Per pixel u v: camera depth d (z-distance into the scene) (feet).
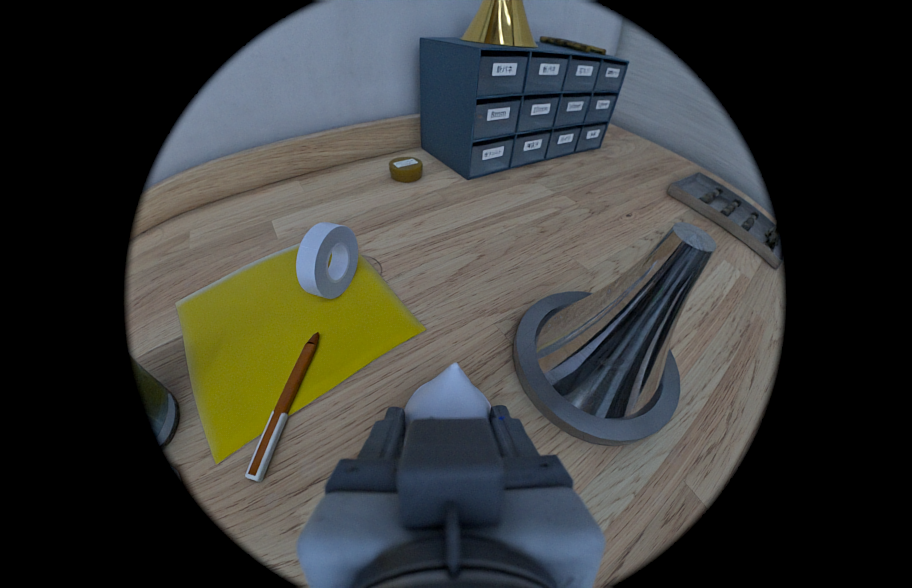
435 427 0.341
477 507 0.259
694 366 0.842
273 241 1.135
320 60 1.240
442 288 1.008
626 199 1.524
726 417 0.726
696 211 1.519
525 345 0.809
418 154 1.739
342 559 0.229
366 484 0.331
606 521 0.569
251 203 1.321
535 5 1.571
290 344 0.823
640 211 1.450
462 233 1.225
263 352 0.799
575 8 1.705
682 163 2.032
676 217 1.446
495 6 1.132
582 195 1.511
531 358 0.782
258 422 0.669
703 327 0.950
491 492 0.258
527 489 0.323
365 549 0.236
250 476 0.563
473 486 0.257
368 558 0.231
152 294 0.916
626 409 0.666
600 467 0.648
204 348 0.790
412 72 1.528
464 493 0.257
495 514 0.260
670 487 0.611
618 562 0.507
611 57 1.498
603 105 1.728
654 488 0.612
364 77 1.412
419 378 0.783
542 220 1.323
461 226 1.258
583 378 0.677
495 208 1.369
